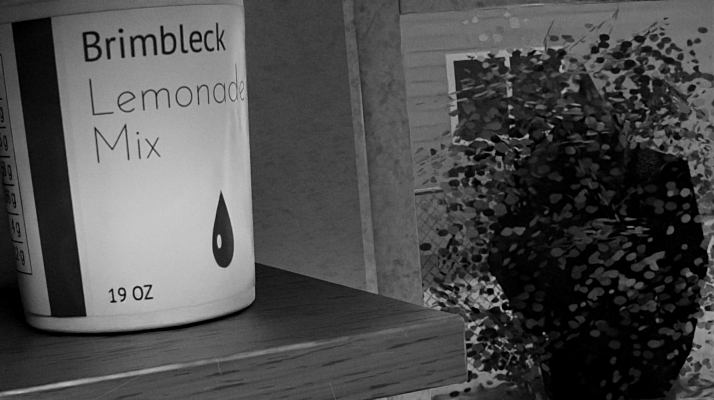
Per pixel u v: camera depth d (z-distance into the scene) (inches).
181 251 20.31
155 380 17.71
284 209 28.50
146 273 20.14
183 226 20.29
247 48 28.00
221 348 18.60
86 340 19.99
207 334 19.72
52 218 20.18
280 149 28.40
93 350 19.16
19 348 19.73
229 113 20.88
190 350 18.63
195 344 19.03
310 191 28.72
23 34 19.88
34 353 19.26
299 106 28.53
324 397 18.69
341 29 28.83
